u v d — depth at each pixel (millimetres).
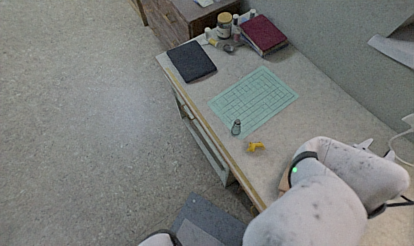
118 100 1920
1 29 2303
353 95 986
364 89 928
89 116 1854
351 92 987
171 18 1438
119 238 1439
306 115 957
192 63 1084
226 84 1044
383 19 764
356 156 383
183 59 1096
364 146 563
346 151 394
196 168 1627
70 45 2228
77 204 1541
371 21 790
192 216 1471
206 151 1622
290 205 238
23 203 1564
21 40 2252
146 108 1876
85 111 1877
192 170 1621
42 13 2428
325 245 204
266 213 235
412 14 718
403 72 792
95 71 2072
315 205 237
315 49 1036
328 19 909
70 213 1518
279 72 1067
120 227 1467
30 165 1679
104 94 1952
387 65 815
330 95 1000
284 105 980
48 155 1709
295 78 1048
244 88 1028
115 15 2419
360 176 368
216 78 1062
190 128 1712
